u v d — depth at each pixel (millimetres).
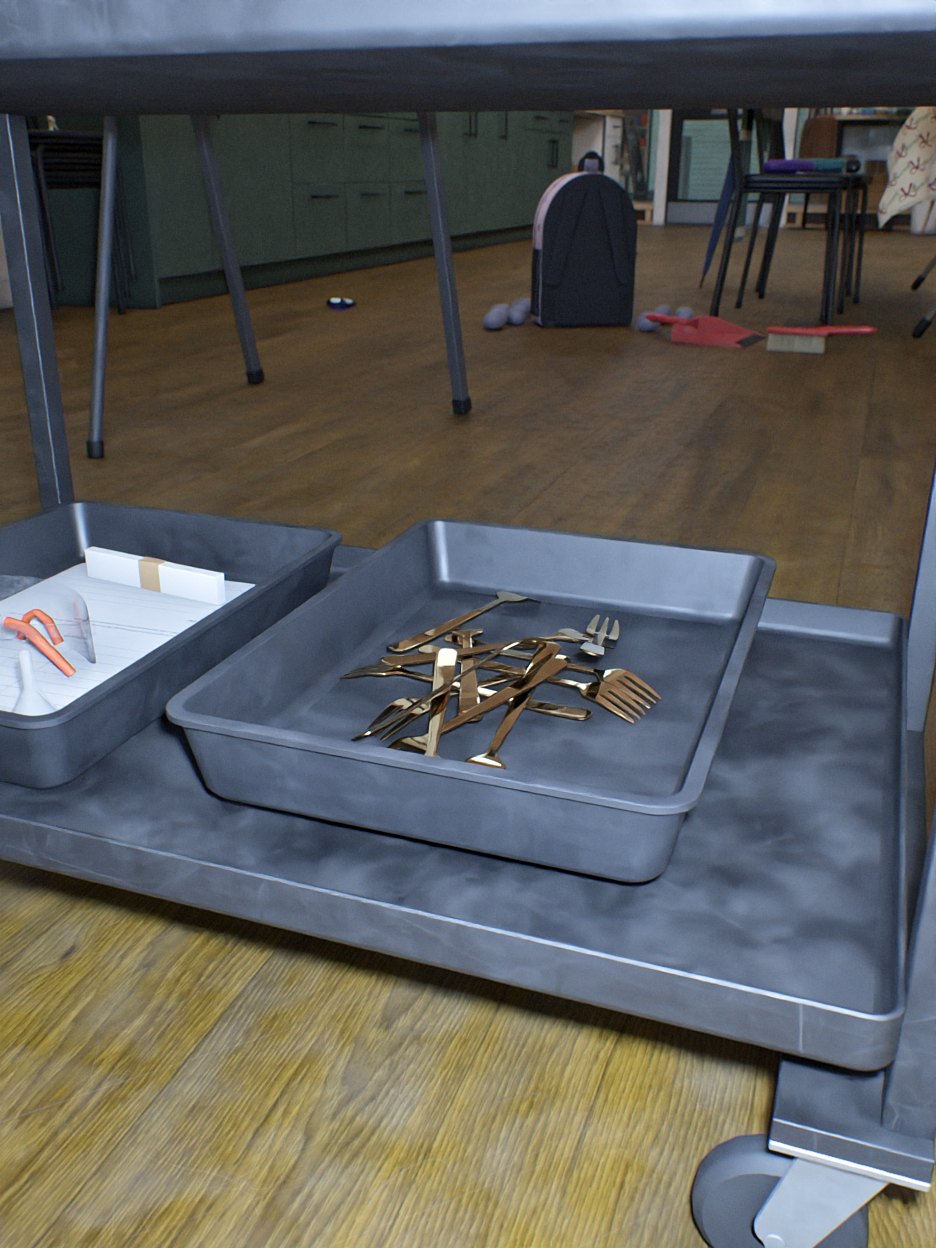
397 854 533
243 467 1860
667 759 574
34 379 891
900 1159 426
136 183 3761
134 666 610
